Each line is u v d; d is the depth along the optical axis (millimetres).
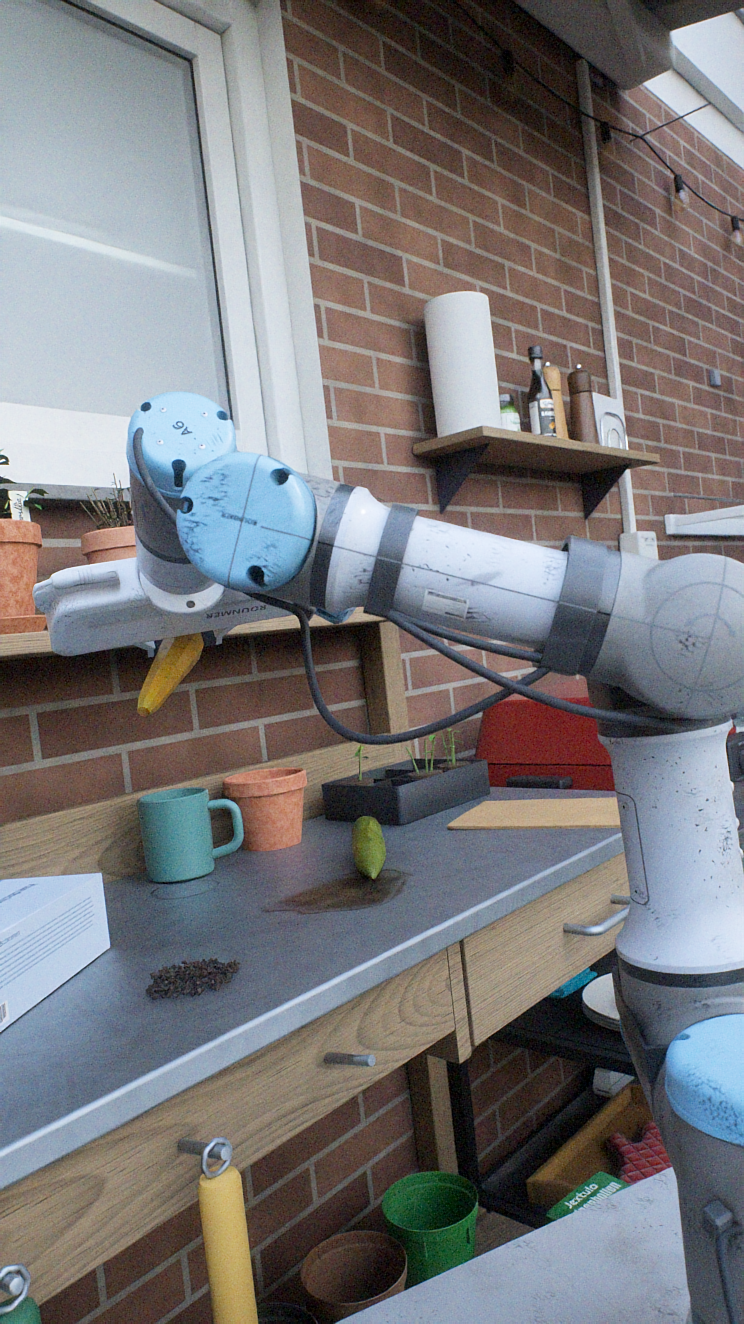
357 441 1467
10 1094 537
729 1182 386
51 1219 508
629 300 2245
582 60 2099
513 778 1409
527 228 1905
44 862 978
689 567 409
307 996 641
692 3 2039
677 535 2366
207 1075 574
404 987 739
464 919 779
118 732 1109
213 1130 592
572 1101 1781
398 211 1585
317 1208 1297
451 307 1511
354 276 1487
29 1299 460
